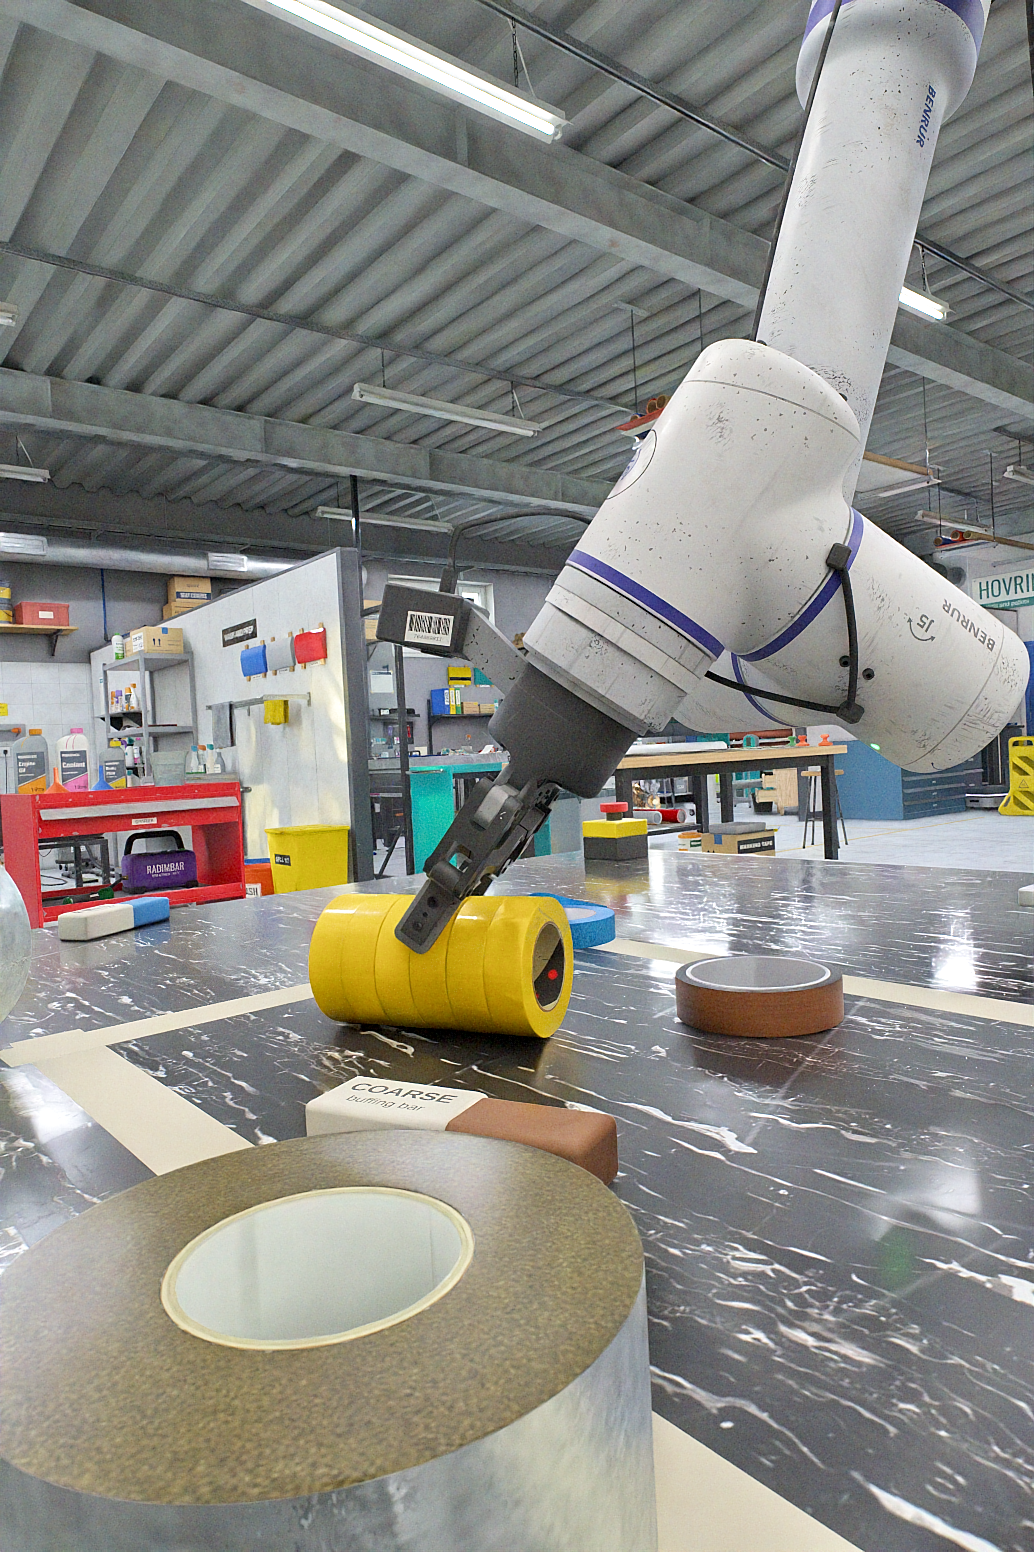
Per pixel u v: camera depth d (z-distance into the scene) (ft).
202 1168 0.809
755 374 1.553
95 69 13.019
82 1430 0.493
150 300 19.470
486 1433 0.475
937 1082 1.435
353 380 23.503
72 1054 1.806
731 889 3.424
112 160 14.607
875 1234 1.007
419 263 18.557
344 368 23.138
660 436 1.636
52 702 30.736
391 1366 0.532
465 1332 0.559
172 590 32.430
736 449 1.558
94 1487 0.453
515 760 1.695
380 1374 0.525
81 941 3.037
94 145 14.434
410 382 24.171
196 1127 1.405
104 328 20.305
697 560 1.585
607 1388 0.537
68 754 10.538
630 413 26.954
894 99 2.198
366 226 16.990
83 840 15.211
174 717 25.597
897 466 23.937
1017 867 20.110
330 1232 0.749
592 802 20.449
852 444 1.616
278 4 10.062
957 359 22.877
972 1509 0.645
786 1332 0.849
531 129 12.417
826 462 1.596
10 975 1.786
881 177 2.188
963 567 45.829
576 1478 0.511
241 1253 0.716
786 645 1.687
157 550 30.845
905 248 2.240
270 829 18.290
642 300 20.356
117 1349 0.560
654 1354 0.827
